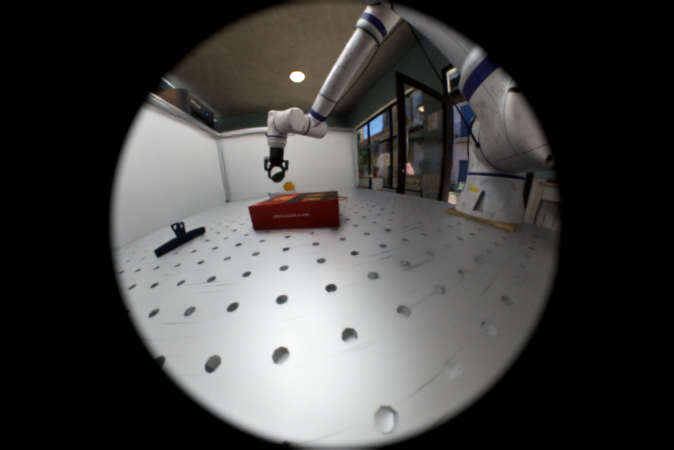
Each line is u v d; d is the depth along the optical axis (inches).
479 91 4.70
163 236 10.95
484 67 3.57
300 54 64.59
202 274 5.42
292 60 69.19
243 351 2.54
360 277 5.44
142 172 11.09
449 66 42.93
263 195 44.07
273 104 127.26
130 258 5.95
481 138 7.53
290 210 10.94
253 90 94.83
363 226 11.23
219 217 18.22
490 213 9.34
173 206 17.55
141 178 11.01
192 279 4.97
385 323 3.38
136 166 10.01
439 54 43.82
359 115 142.92
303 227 11.47
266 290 4.80
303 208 10.89
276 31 43.46
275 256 7.29
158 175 14.10
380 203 20.50
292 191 27.49
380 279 5.22
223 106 105.22
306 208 10.90
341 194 34.02
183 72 47.17
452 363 2.07
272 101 120.77
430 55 48.41
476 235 7.90
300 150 43.35
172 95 23.55
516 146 3.96
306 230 11.02
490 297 3.28
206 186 28.45
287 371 2.24
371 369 2.27
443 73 47.61
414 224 10.99
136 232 10.18
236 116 131.43
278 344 2.87
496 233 7.77
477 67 3.87
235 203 34.26
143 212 11.48
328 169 48.60
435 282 4.60
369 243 8.30
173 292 3.97
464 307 3.27
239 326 3.22
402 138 50.64
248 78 77.70
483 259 5.31
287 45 55.14
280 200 12.59
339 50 63.65
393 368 2.21
